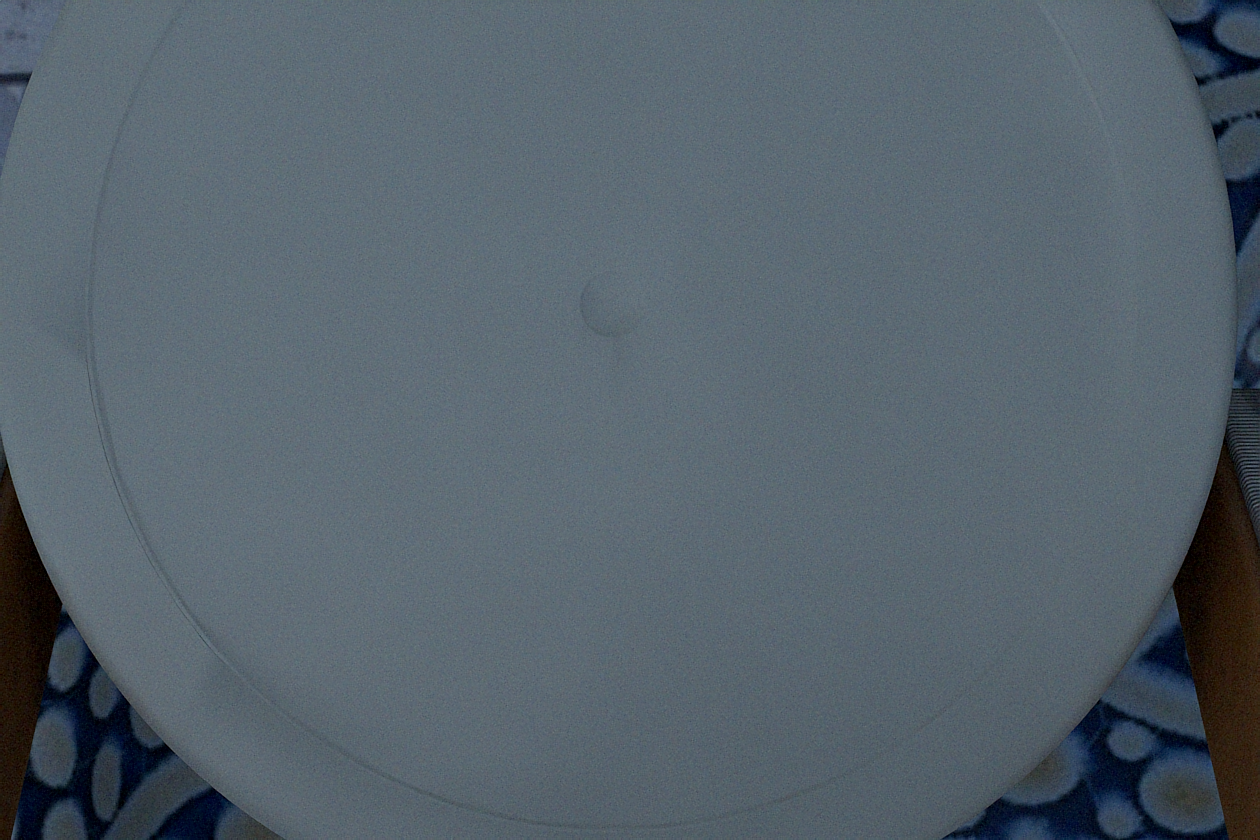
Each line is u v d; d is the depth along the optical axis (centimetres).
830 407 15.7
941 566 15.7
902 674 15.7
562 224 15.7
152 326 15.7
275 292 15.7
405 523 15.7
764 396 15.7
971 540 15.7
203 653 15.7
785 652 15.7
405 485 15.7
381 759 15.7
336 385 15.7
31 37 31.8
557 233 15.7
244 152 15.7
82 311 15.7
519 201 15.7
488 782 15.7
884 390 15.7
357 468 15.7
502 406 15.7
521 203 15.7
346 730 15.7
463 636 15.7
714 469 15.7
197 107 15.7
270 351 15.7
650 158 15.7
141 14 15.7
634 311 15.7
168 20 15.7
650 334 15.7
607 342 15.7
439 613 15.7
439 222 15.7
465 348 15.7
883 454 15.7
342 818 15.7
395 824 15.7
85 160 15.7
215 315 15.7
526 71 15.7
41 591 17.2
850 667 15.7
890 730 15.7
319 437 15.7
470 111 15.7
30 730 16.9
